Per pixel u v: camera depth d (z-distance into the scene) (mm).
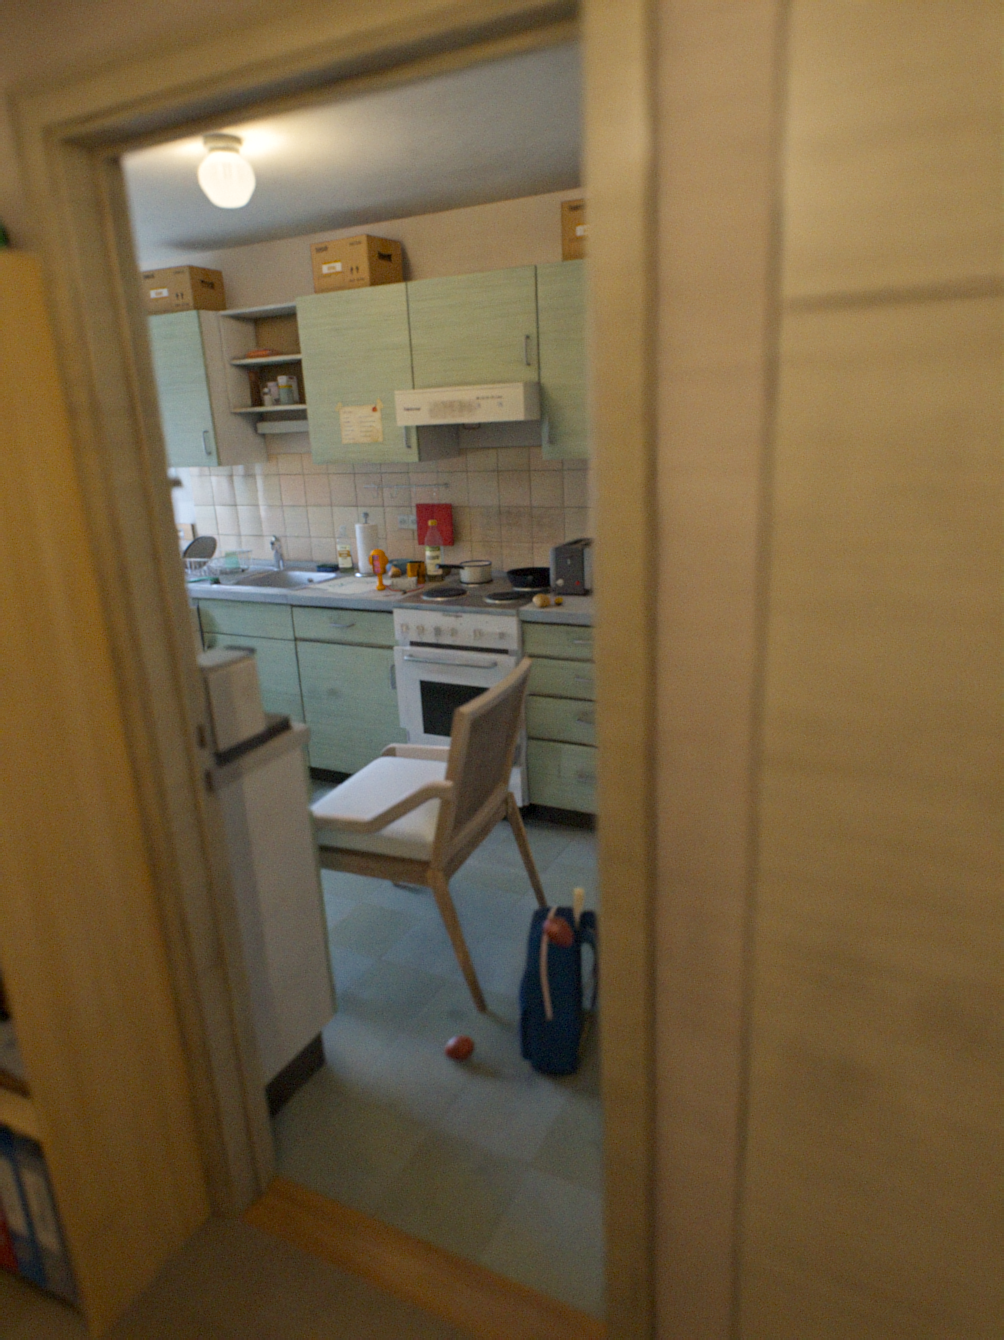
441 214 3542
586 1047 2248
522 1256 1698
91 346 1329
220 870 1673
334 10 995
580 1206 1799
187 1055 1709
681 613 1015
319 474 4167
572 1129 1993
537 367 3176
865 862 998
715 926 1107
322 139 2568
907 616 906
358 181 3034
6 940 1354
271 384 4031
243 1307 1625
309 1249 1733
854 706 956
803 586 946
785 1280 1212
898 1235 1111
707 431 945
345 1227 1777
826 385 882
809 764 996
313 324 3560
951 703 910
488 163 2892
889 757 953
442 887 2319
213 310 4017
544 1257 1694
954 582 877
